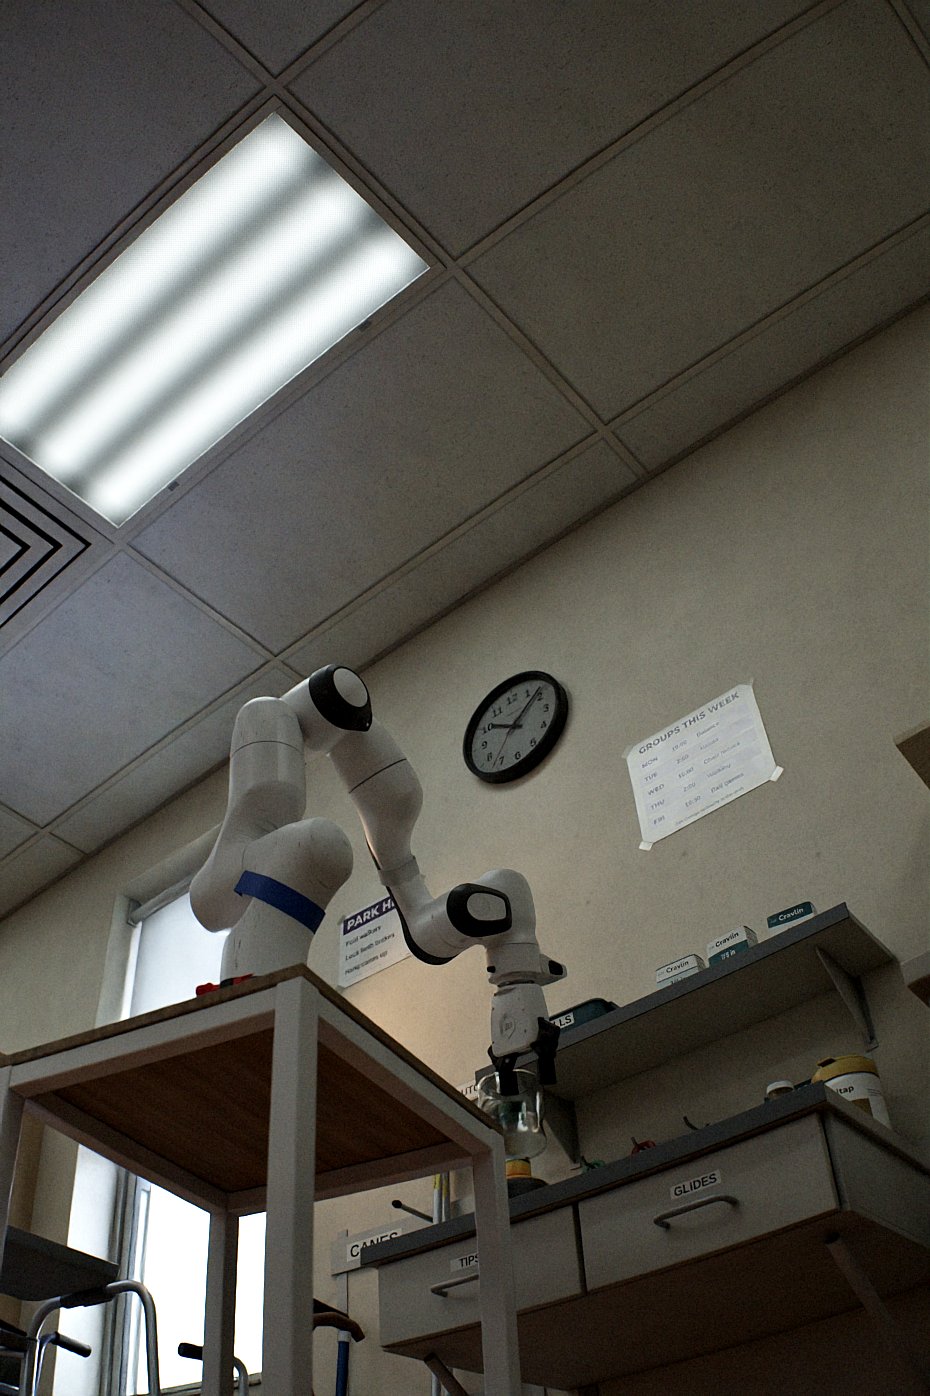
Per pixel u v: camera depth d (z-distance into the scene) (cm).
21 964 418.0
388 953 286.5
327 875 154.3
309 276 271.7
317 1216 253.6
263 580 337.8
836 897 212.2
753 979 197.8
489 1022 252.7
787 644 254.2
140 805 404.5
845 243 270.5
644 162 255.2
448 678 332.5
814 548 264.0
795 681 247.1
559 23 230.6
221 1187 154.6
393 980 280.3
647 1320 158.4
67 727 375.5
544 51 235.3
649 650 283.2
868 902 207.0
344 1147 145.9
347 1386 220.4
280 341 283.7
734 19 230.1
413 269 272.1
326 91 239.4
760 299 281.6
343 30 229.0
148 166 248.5
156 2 220.8
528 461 313.9
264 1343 91.4
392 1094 129.2
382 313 279.5
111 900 395.9
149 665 358.5
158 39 227.0
